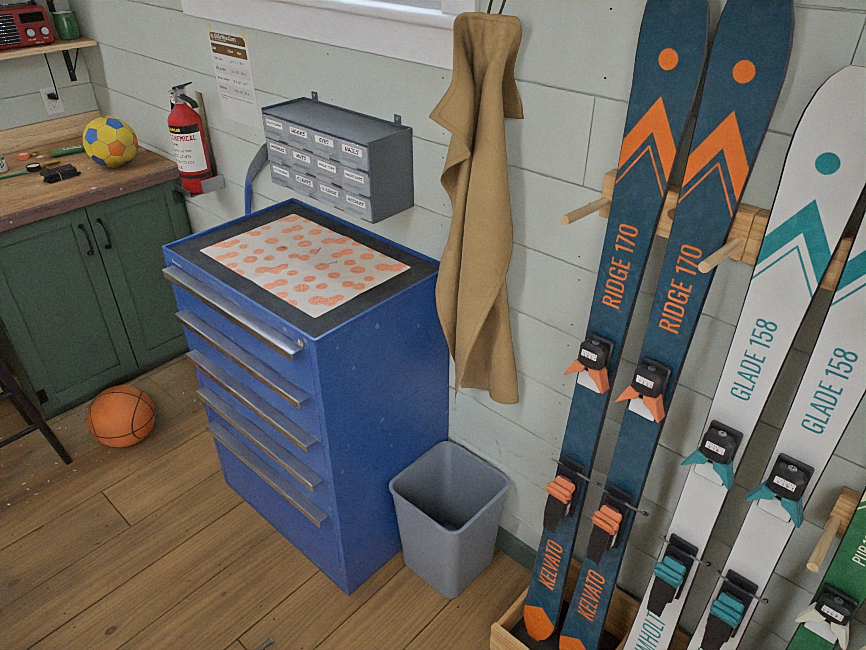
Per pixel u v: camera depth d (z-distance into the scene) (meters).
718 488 1.282
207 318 1.799
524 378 1.705
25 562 2.082
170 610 1.942
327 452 1.632
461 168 1.428
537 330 1.596
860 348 1.029
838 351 1.052
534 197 1.429
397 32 1.475
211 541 2.146
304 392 1.574
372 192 1.573
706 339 1.287
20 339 2.352
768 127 1.046
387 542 2.026
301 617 1.922
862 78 0.883
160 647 1.848
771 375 1.139
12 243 2.210
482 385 1.779
